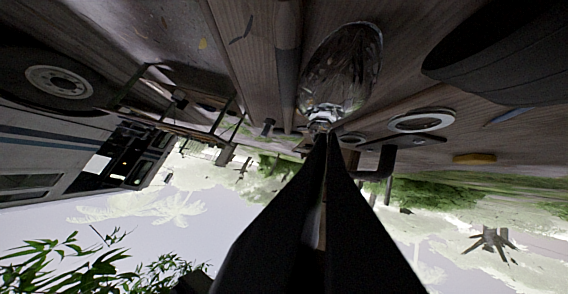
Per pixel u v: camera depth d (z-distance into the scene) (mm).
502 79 71
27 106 1272
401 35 92
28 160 1400
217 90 1379
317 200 54
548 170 1387
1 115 1179
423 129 182
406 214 8809
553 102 77
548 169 1366
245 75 174
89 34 995
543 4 50
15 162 1334
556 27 50
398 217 9472
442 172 2379
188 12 661
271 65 147
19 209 1520
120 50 1099
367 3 80
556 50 56
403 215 8451
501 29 59
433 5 75
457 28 78
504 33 57
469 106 138
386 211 9939
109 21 831
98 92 1702
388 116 151
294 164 7449
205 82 1279
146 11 708
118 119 1986
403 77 123
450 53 76
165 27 774
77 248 1487
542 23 50
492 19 64
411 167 2578
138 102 2630
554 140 157
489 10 66
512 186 2257
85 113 1924
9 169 1317
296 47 104
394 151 257
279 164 7315
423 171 2661
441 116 148
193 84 1374
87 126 1700
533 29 52
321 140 54
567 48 55
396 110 138
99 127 1813
